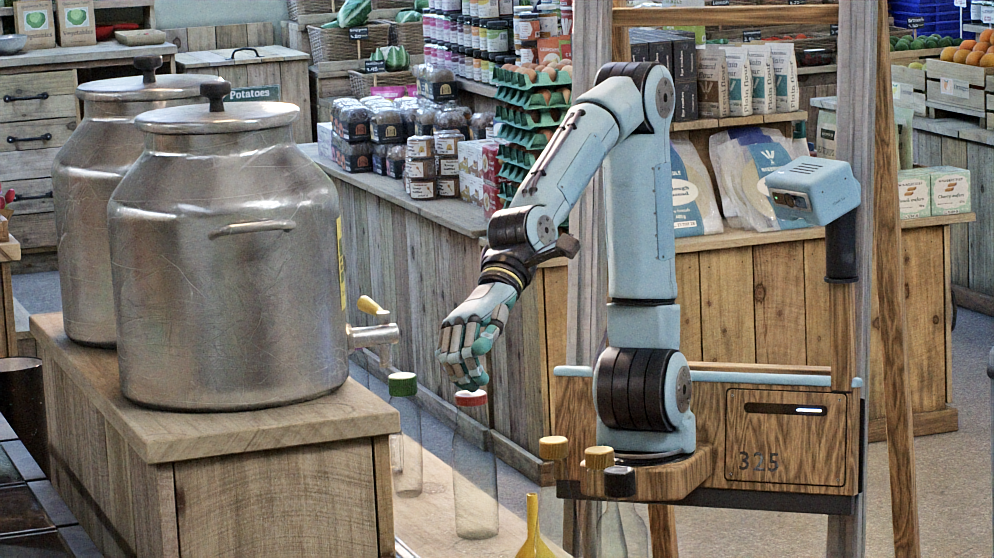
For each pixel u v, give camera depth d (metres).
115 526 2.931
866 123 3.862
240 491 2.693
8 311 5.860
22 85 10.636
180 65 10.925
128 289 2.766
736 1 11.651
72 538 2.791
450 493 3.633
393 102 9.612
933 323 7.438
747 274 7.221
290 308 2.748
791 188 3.734
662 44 7.348
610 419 3.822
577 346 4.034
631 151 3.763
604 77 3.764
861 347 3.868
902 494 4.224
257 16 11.543
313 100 11.152
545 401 7.087
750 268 7.221
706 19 4.010
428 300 7.963
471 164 7.858
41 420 3.657
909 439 4.192
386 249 8.350
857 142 3.864
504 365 7.360
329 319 2.795
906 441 4.189
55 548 2.767
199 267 2.716
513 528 3.444
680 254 7.147
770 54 7.457
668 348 3.813
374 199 8.426
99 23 11.287
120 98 3.068
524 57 8.199
